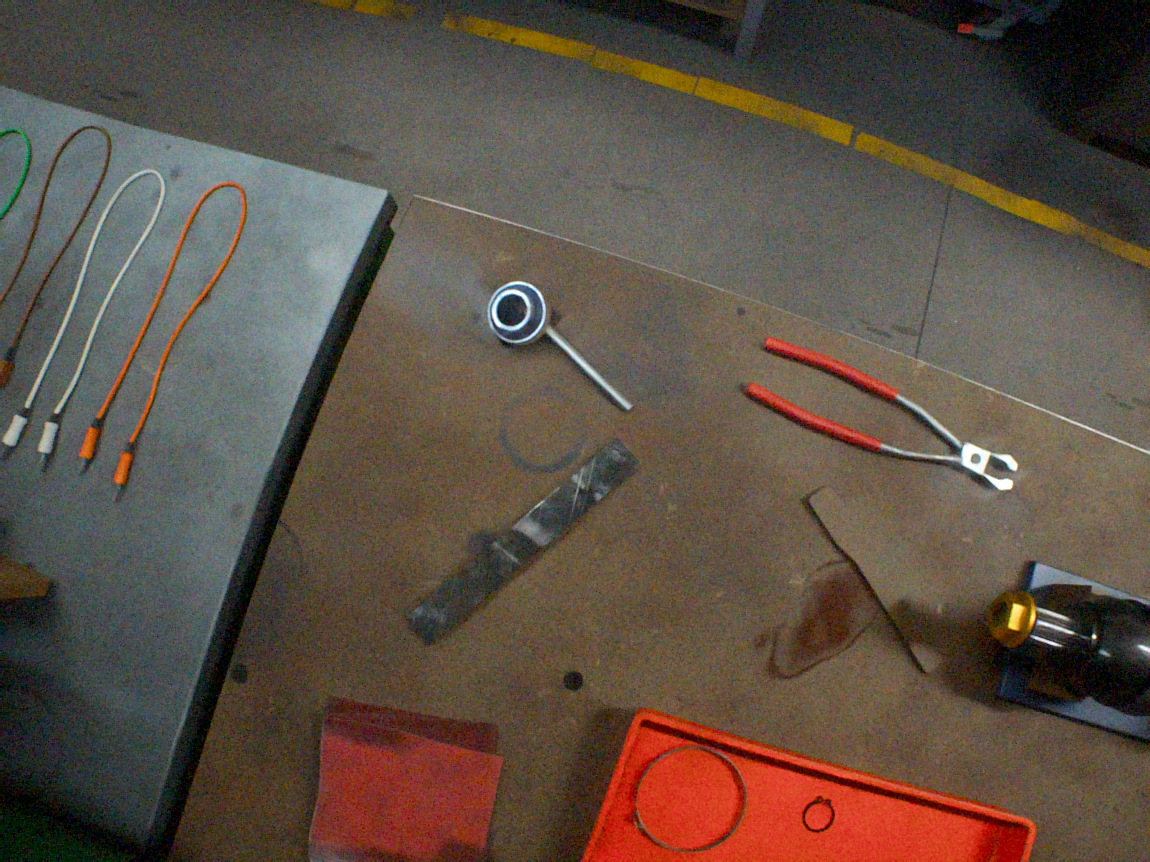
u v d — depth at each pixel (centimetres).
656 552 53.6
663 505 54.2
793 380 55.9
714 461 54.8
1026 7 143.3
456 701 51.6
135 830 49.3
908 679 52.0
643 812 49.9
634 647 52.4
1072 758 50.8
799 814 49.8
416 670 51.9
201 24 162.2
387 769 50.0
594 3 162.7
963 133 157.6
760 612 52.9
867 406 55.6
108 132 59.8
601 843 49.5
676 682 52.0
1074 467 54.8
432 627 51.7
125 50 161.0
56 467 54.3
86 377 55.6
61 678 51.3
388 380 55.7
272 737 50.9
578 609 52.8
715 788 50.2
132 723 50.8
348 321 62.7
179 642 52.0
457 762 50.3
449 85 158.3
